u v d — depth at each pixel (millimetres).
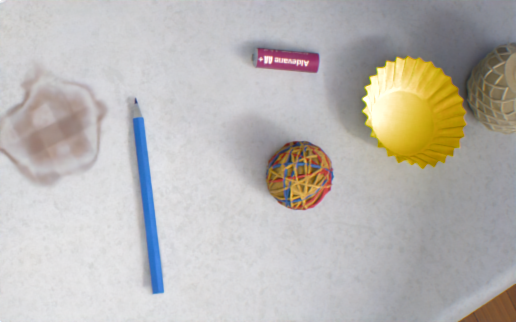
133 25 626
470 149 593
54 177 600
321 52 615
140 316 574
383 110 602
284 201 561
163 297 576
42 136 607
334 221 584
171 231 587
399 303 568
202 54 618
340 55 614
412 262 575
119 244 586
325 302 571
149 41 622
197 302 575
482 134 595
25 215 594
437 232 579
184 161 599
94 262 584
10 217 594
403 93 605
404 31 617
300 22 622
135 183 597
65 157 603
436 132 593
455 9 621
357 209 586
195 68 616
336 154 596
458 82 606
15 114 612
